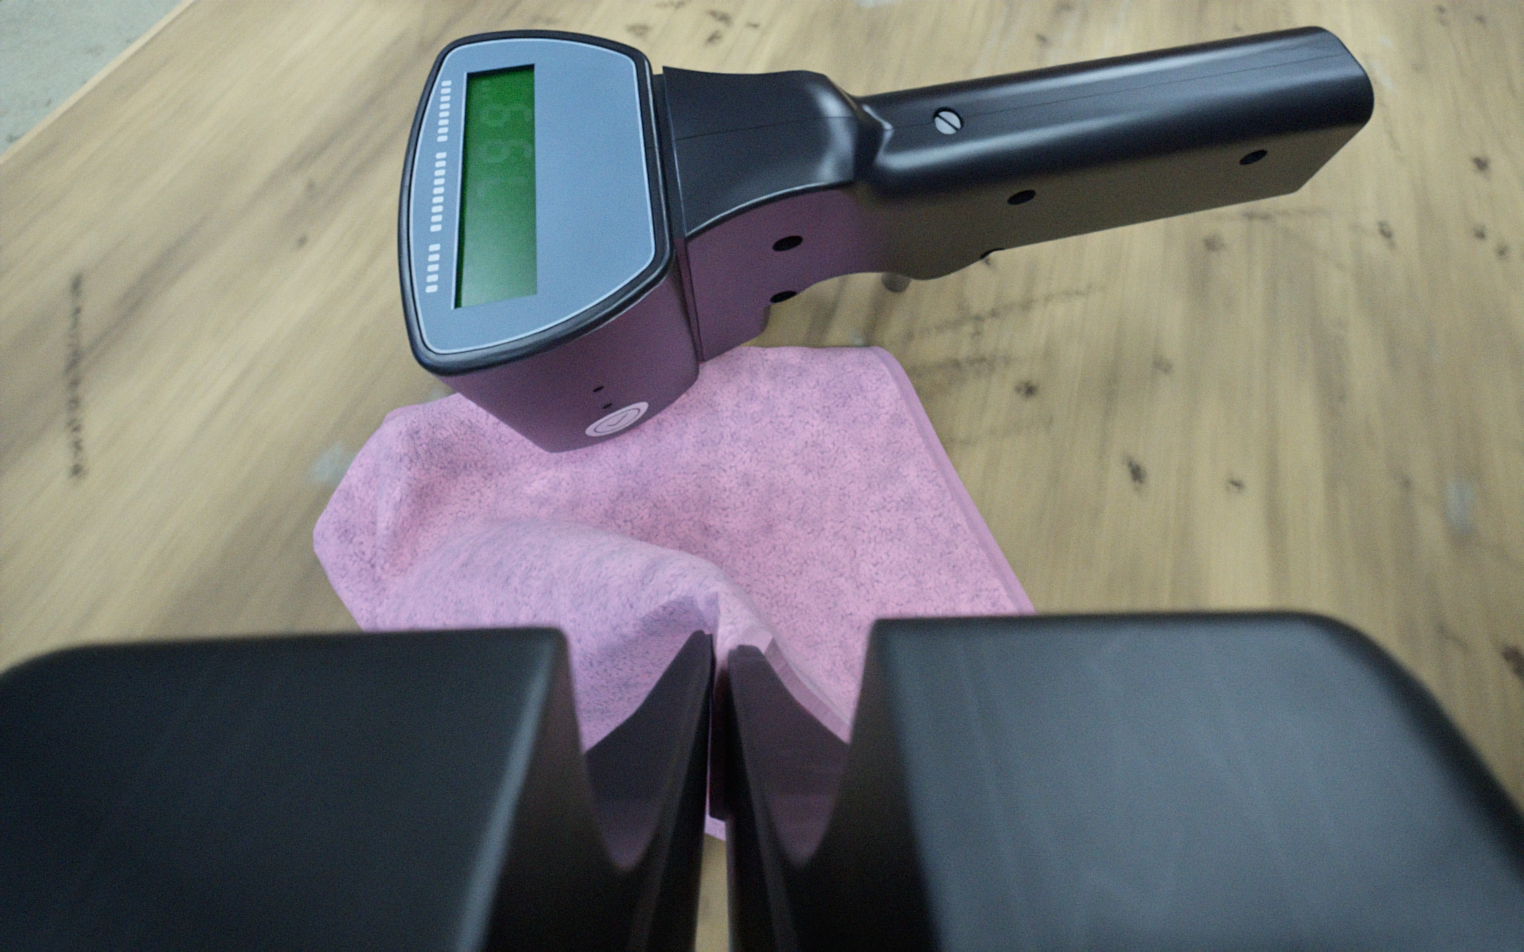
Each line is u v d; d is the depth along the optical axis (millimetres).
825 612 233
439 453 239
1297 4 397
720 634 110
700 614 126
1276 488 262
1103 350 288
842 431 260
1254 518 256
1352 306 301
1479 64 376
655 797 65
